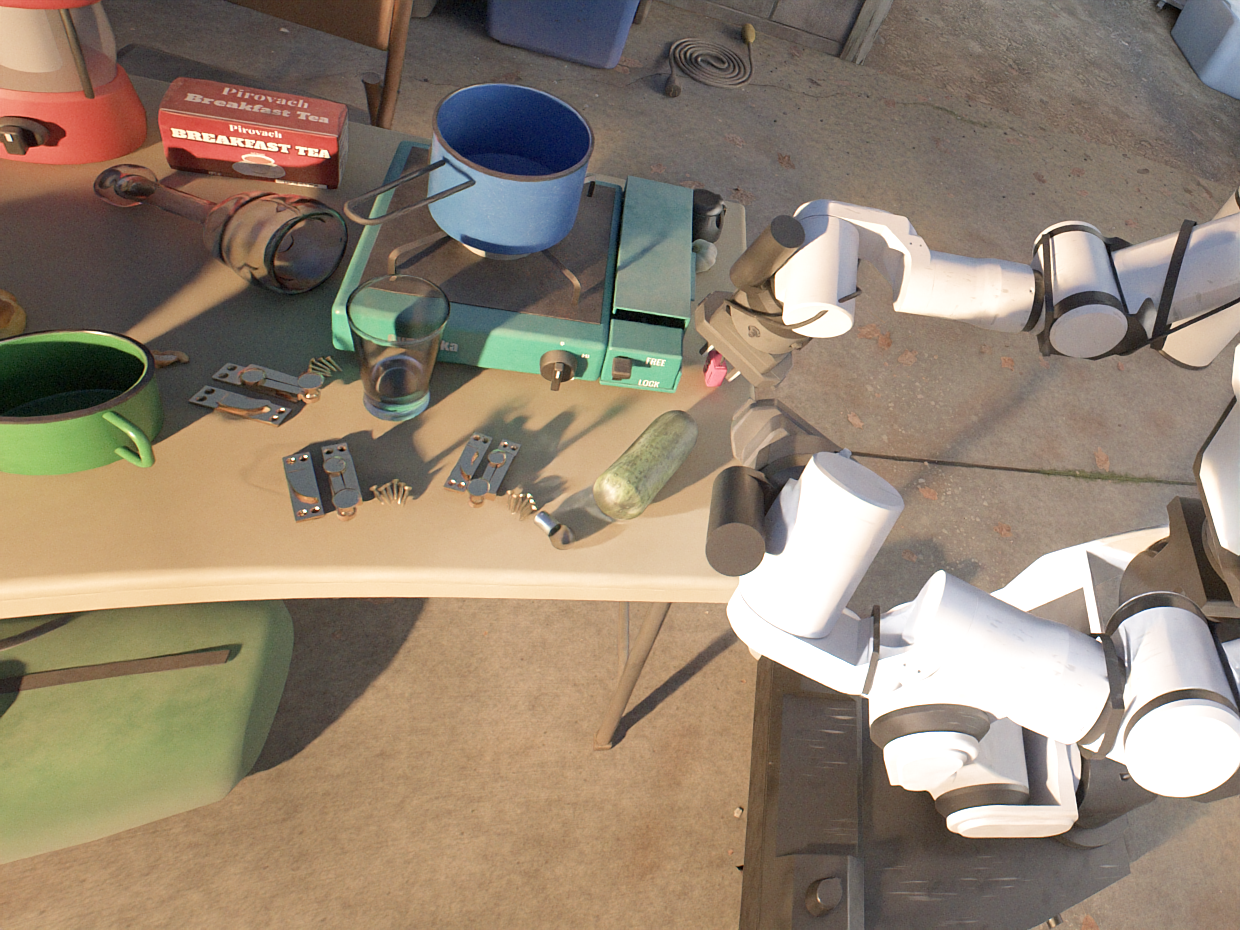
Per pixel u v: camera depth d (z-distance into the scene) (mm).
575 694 1275
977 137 3233
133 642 888
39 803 822
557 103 858
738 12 2894
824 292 763
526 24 2187
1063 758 1274
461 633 1245
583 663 1314
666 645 1409
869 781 1266
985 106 3444
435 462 745
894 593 1727
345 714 1101
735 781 1312
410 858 1037
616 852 1156
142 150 797
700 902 1166
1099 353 876
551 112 865
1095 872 1336
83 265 702
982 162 3123
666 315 908
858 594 1682
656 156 2256
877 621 542
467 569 699
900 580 1757
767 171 2460
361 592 674
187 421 660
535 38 2224
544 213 807
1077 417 2413
